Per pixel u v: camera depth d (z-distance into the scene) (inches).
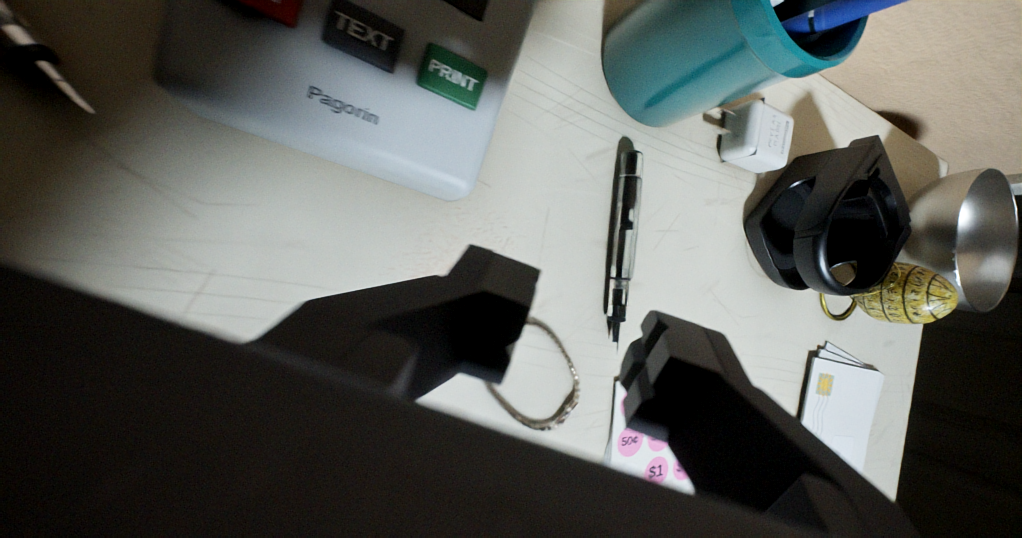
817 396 12.84
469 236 7.97
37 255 5.42
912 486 45.96
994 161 17.31
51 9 5.37
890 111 15.24
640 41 7.82
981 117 14.49
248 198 6.40
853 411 13.79
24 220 5.36
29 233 5.38
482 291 2.35
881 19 11.10
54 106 5.43
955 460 43.14
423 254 7.61
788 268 11.99
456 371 2.62
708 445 2.45
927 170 15.74
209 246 6.21
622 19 8.45
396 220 7.37
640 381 2.79
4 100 5.23
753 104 9.93
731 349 2.76
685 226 10.42
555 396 8.99
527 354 8.64
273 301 6.61
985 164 17.71
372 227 7.20
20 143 5.31
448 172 6.29
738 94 7.56
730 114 10.05
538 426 8.74
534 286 2.62
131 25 5.72
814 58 6.12
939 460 44.36
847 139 13.34
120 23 5.67
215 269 6.26
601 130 9.19
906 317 11.33
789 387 12.61
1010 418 40.18
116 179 5.72
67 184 5.51
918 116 15.19
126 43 5.70
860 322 14.18
